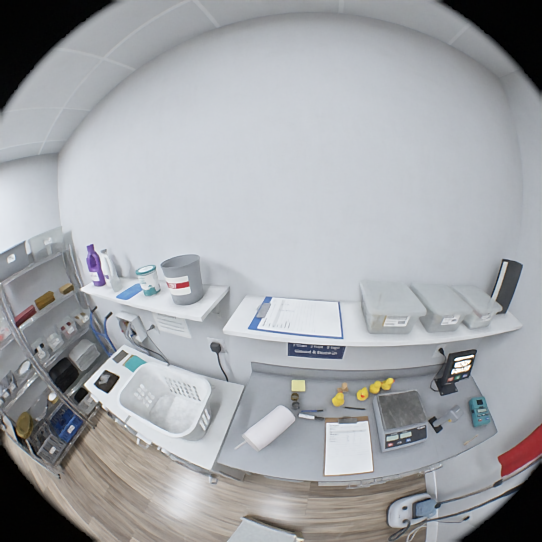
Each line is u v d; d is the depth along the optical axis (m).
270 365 1.002
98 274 0.829
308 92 0.448
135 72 0.393
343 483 0.599
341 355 0.887
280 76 0.427
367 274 0.697
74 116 0.418
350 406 0.774
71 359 1.030
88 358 1.160
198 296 0.707
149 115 0.545
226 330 0.608
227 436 0.644
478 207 0.450
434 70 0.221
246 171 0.624
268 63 0.399
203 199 0.698
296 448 0.592
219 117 0.539
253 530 0.366
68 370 0.859
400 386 0.818
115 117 0.544
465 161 0.393
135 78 0.418
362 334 0.555
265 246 0.734
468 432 0.359
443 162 0.436
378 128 0.460
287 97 0.470
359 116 0.456
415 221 0.569
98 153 0.658
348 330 0.581
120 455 0.739
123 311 1.159
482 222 0.467
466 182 0.431
